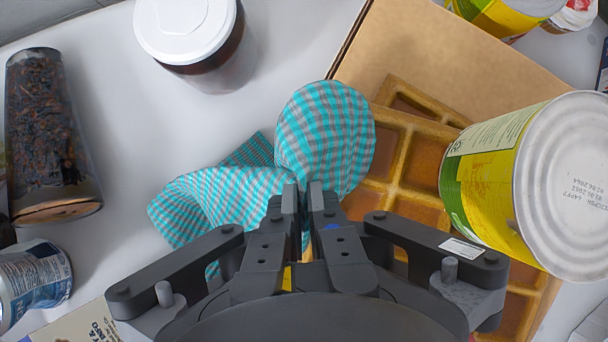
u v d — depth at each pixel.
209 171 0.273
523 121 0.152
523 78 0.271
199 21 0.247
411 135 0.241
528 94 0.270
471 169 0.189
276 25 0.368
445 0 0.358
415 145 0.246
